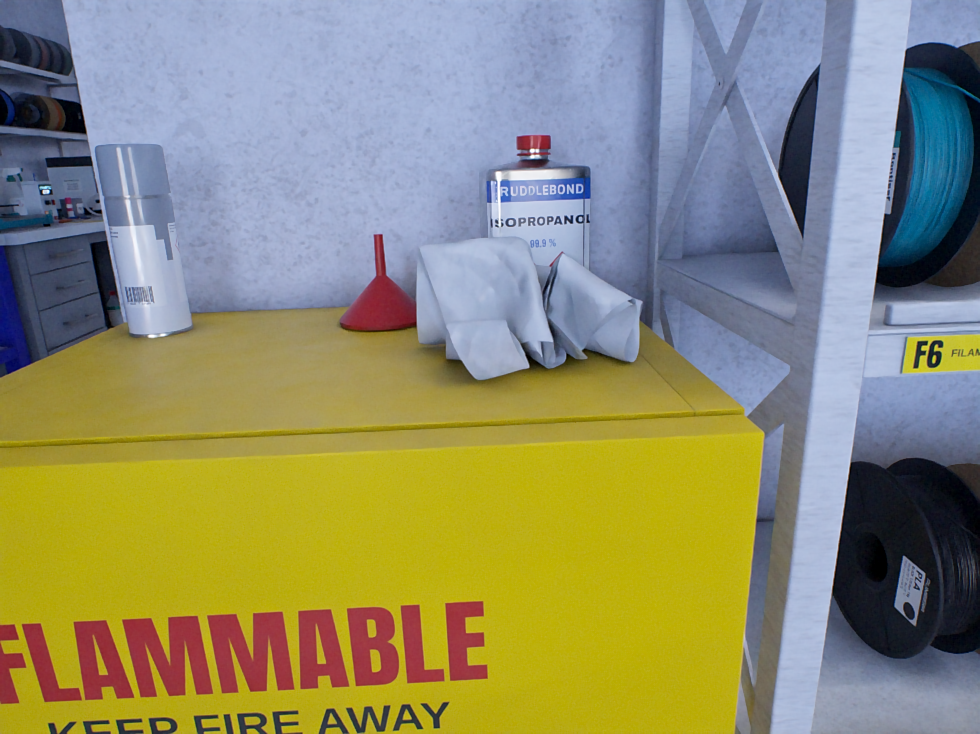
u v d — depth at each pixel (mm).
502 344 482
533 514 417
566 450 405
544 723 466
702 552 431
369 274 831
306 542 415
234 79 758
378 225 814
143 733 453
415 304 726
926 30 777
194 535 410
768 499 951
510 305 556
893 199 478
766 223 835
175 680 440
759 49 775
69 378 560
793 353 464
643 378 510
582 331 565
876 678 651
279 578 422
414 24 750
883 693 632
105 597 420
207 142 777
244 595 424
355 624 434
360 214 809
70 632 427
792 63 781
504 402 467
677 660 455
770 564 514
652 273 811
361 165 792
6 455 409
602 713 466
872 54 380
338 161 790
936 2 768
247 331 712
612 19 758
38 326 2559
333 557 419
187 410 472
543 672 453
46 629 425
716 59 598
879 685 642
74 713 445
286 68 757
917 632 617
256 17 741
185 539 411
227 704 449
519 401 468
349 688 449
